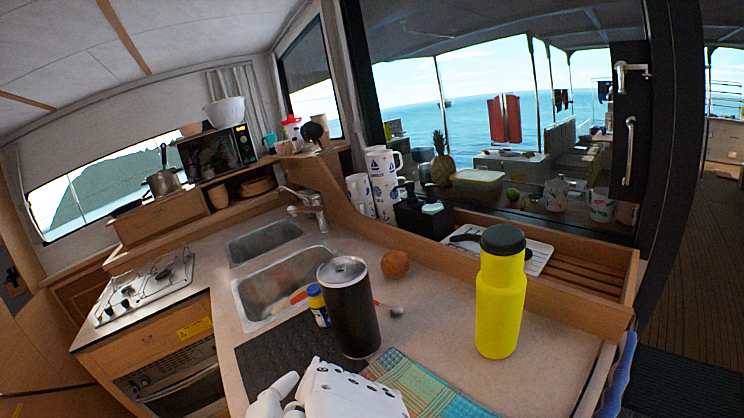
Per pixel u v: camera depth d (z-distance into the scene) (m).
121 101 1.080
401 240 0.720
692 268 1.150
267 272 0.801
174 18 0.736
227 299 0.649
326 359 0.425
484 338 0.351
